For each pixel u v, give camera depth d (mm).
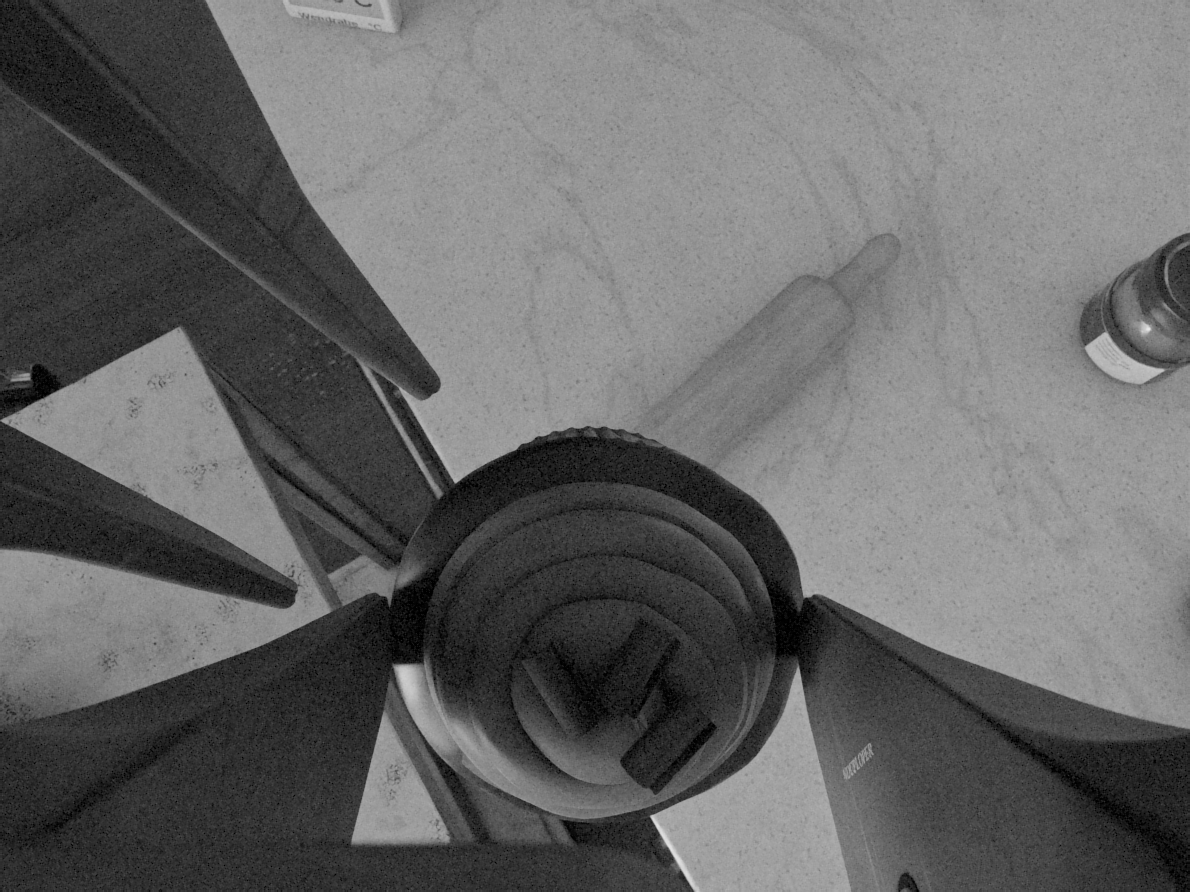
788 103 562
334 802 125
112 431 586
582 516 138
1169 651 479
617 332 526
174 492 576
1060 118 557
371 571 1261
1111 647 480
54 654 552
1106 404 512
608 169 552
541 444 149
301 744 111
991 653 479
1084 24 573
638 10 579
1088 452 506
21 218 1566
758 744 158
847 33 574
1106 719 85
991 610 485
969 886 91
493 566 137
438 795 566
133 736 76
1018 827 80
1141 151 551
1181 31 571
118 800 72
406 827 525
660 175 551
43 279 1538
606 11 579
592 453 149
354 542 1070
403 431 628
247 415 667
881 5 578
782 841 458
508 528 143
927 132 556
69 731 76
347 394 1482
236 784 93
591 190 549
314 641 118
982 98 561
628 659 127
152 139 102
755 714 155
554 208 546
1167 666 477
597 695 128
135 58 92
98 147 129
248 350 1503
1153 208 542
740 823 460
